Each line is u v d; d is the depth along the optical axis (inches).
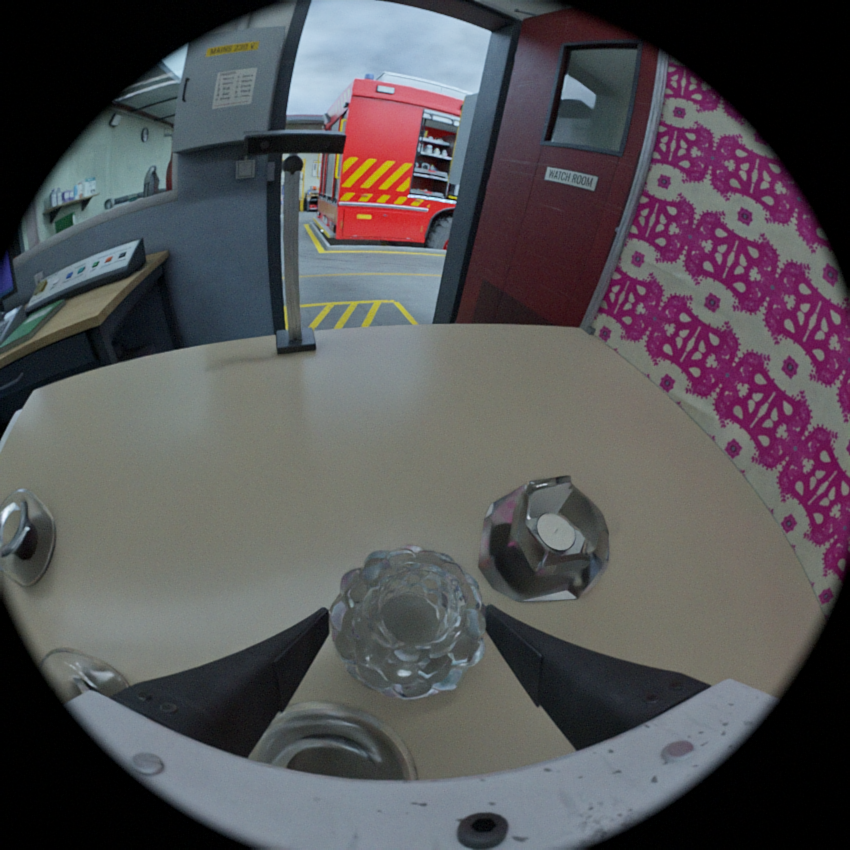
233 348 16.61
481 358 19.73
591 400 18.44
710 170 11.27
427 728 5.76
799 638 5.55
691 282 17.35
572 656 3.05
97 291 22.85
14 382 13.67
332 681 6.38
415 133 119.74
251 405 13.34
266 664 3.02
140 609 6.11
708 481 14.55
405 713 6.03
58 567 5.46
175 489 9.45
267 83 21.74
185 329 47.24
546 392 18.07
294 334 17.17
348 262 132.64
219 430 11.92
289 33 16.93
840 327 5.90
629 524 11.55
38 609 3.84
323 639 5.41
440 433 13.94
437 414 14.87
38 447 8.24
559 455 14.10
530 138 35.18
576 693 2.37
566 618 8.43
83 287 22.36
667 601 8.85
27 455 7.61
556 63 22.50
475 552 9.94
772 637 6.41
